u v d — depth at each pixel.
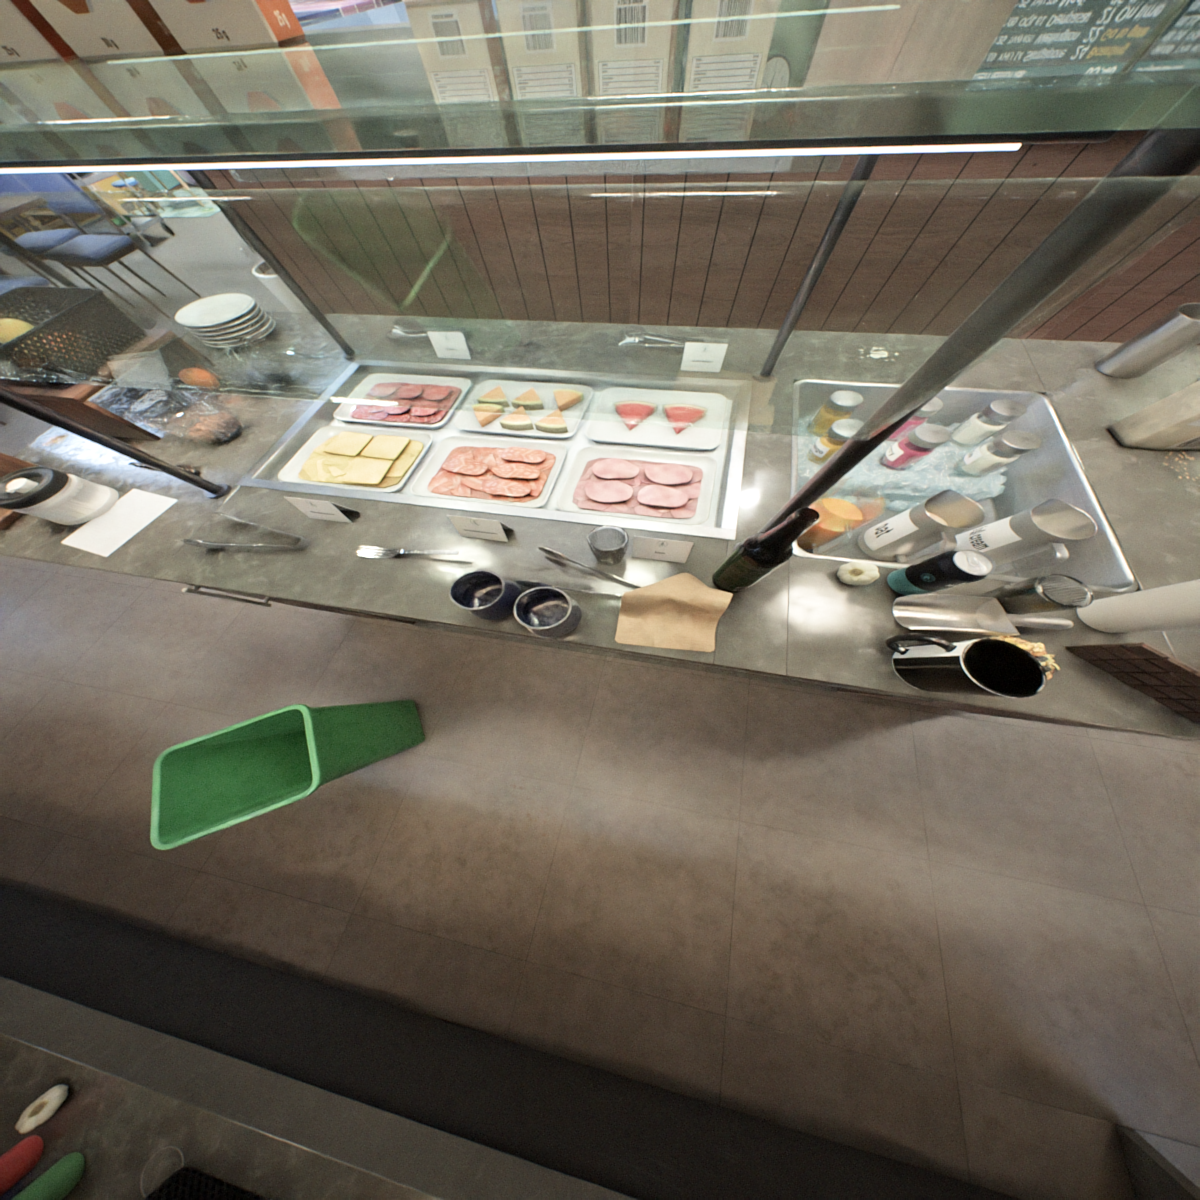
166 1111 0.581
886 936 0.946
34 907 1.045
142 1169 0.554
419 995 0.939
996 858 1.009
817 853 1.035
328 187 1.310
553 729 1.232
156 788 0.775
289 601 1.034
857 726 1.187
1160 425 0.534
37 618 1.556
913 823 1.056
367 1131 0.585
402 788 1.170
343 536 0.574
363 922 1.015
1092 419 0.609
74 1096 0.594
